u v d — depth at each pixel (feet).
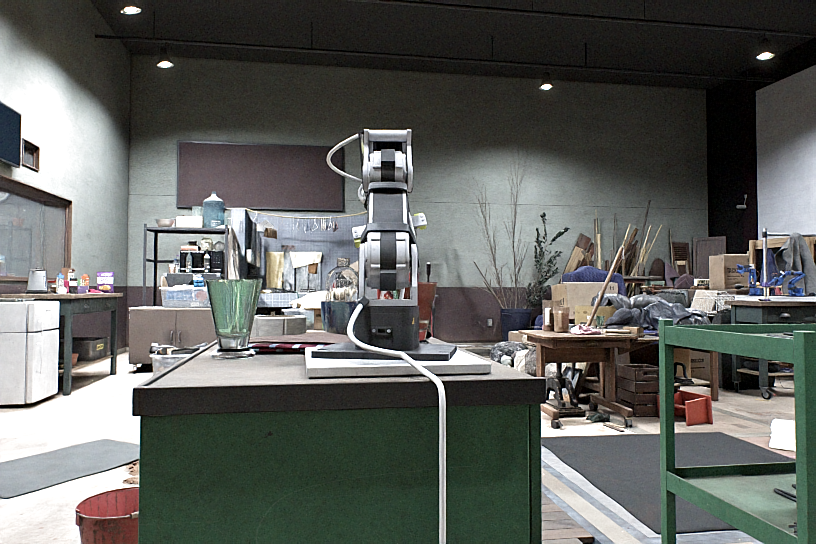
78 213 22.774
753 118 30.788
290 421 2.073
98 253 24.988
